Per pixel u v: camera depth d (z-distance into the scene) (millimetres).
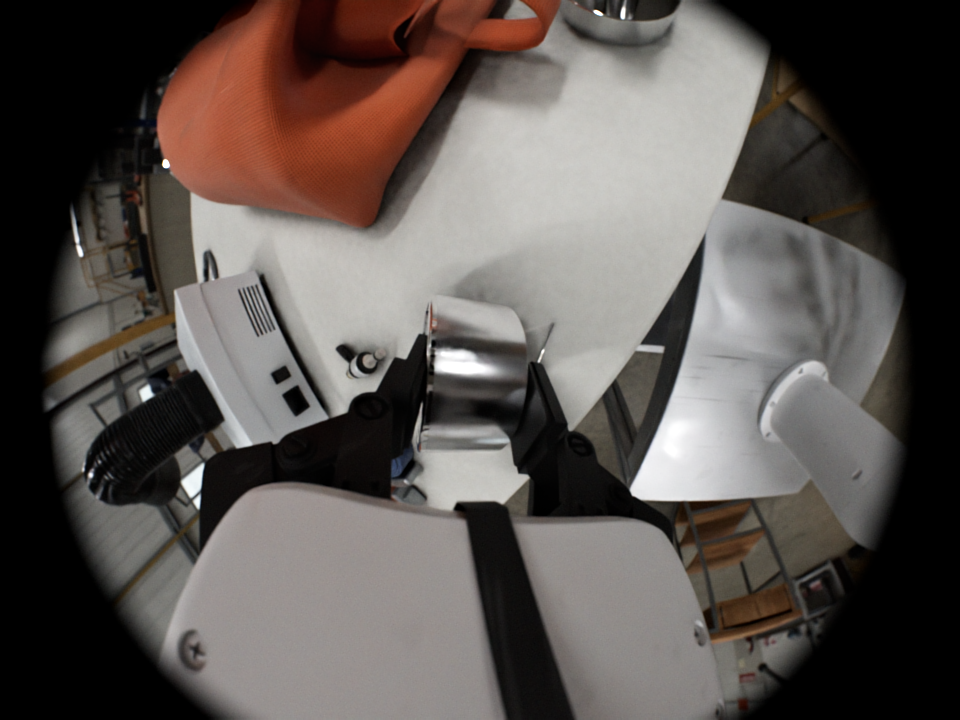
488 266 132
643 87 55
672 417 224
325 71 68
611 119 72
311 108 59
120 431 73
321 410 254
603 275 114
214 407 176
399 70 68
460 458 224
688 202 79
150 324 695
